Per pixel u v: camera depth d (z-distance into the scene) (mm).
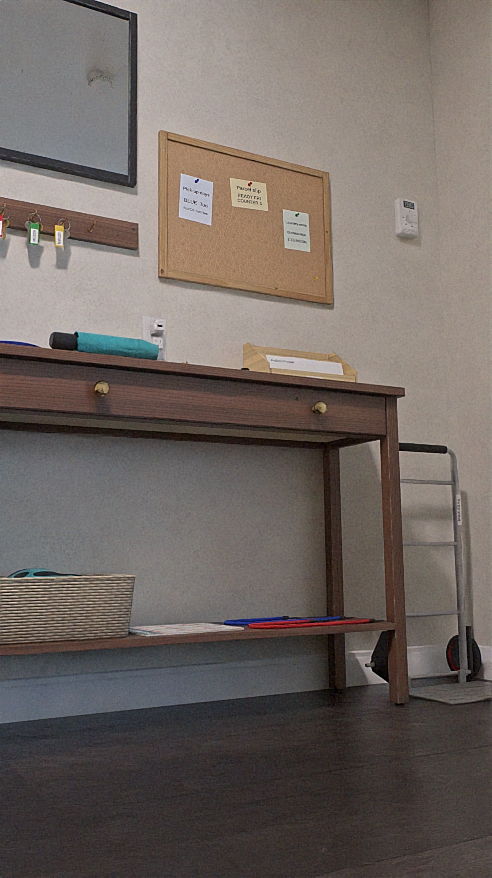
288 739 1652
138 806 1218
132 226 2168
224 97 2384
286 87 2498
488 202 2529
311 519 2338
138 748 1591
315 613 2303
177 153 2270
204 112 2344
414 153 2719
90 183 2146
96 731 1753
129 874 955
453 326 2637
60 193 2103
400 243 2637
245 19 2457
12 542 1931
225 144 2364
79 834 1097
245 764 1456
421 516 2532
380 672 2262
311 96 2540
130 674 2018
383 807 1197
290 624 2026
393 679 2025
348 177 2569
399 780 1341
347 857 1000
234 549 2208
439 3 2788
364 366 2502
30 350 1663
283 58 2507
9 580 1632
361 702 2058
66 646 1638
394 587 2045
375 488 2461
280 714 1915
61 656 1951
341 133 2579
